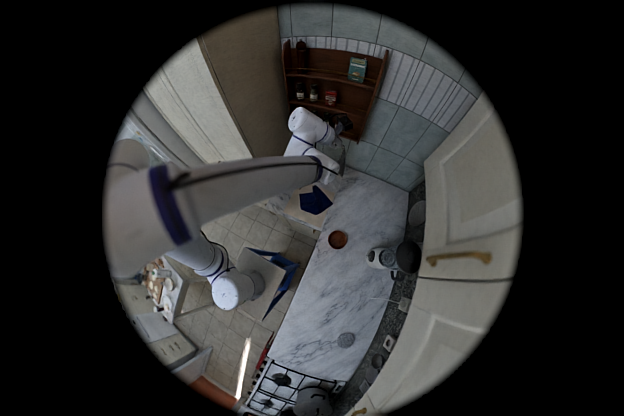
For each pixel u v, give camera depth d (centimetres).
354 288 73.2
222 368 100.2
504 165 7.7
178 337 96.7
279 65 43.7
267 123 61.4
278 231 177.5
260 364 65.2
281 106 64.3
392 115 52.6
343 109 57.2
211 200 15.6
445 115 36.4
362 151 84.1
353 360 55.5
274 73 44.8
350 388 42.7
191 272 152.7
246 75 33.7
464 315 9.5
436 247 22.8
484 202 12.6
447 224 21.8
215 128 49.2
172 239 11.3
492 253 9.0
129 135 63.6
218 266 47.1
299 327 65.0
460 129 19.4
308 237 174.4
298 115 38.8
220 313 135.0
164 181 9.7
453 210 21.0
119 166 6.2
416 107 42.3
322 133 46.5
